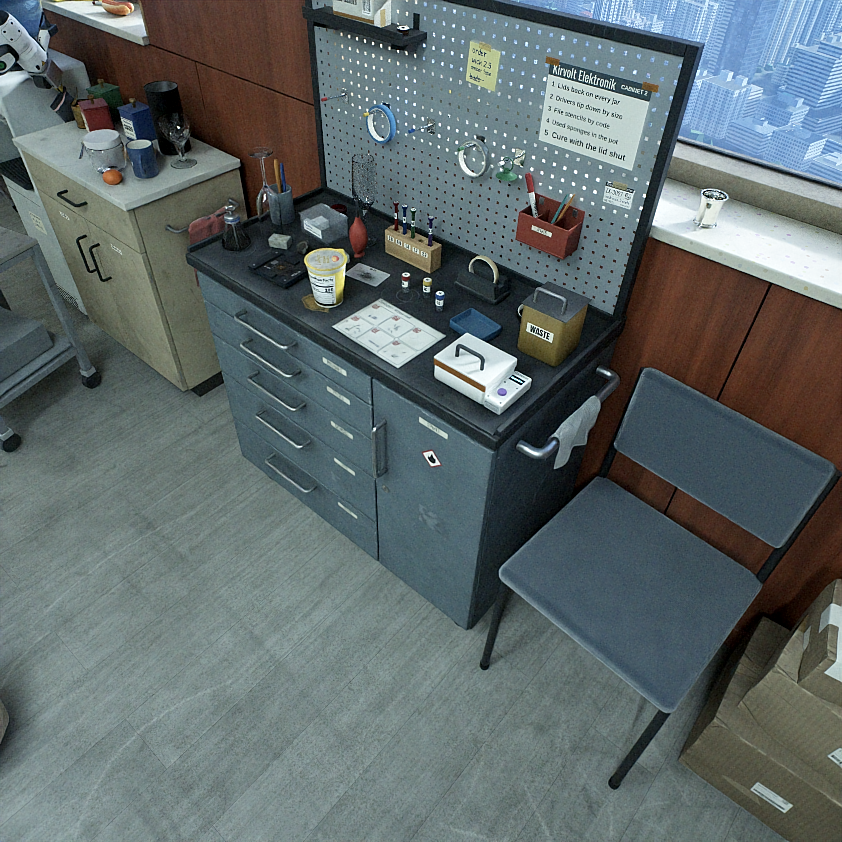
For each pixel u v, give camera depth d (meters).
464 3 1.293
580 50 1.198
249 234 1.710
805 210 1.320
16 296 2.976
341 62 1.592
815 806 1.376
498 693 1.740
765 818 1.516
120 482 2.224
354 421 1.524
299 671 1.773
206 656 1.798
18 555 2.015
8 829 1.501
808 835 1.446
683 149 1.460
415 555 1.683
